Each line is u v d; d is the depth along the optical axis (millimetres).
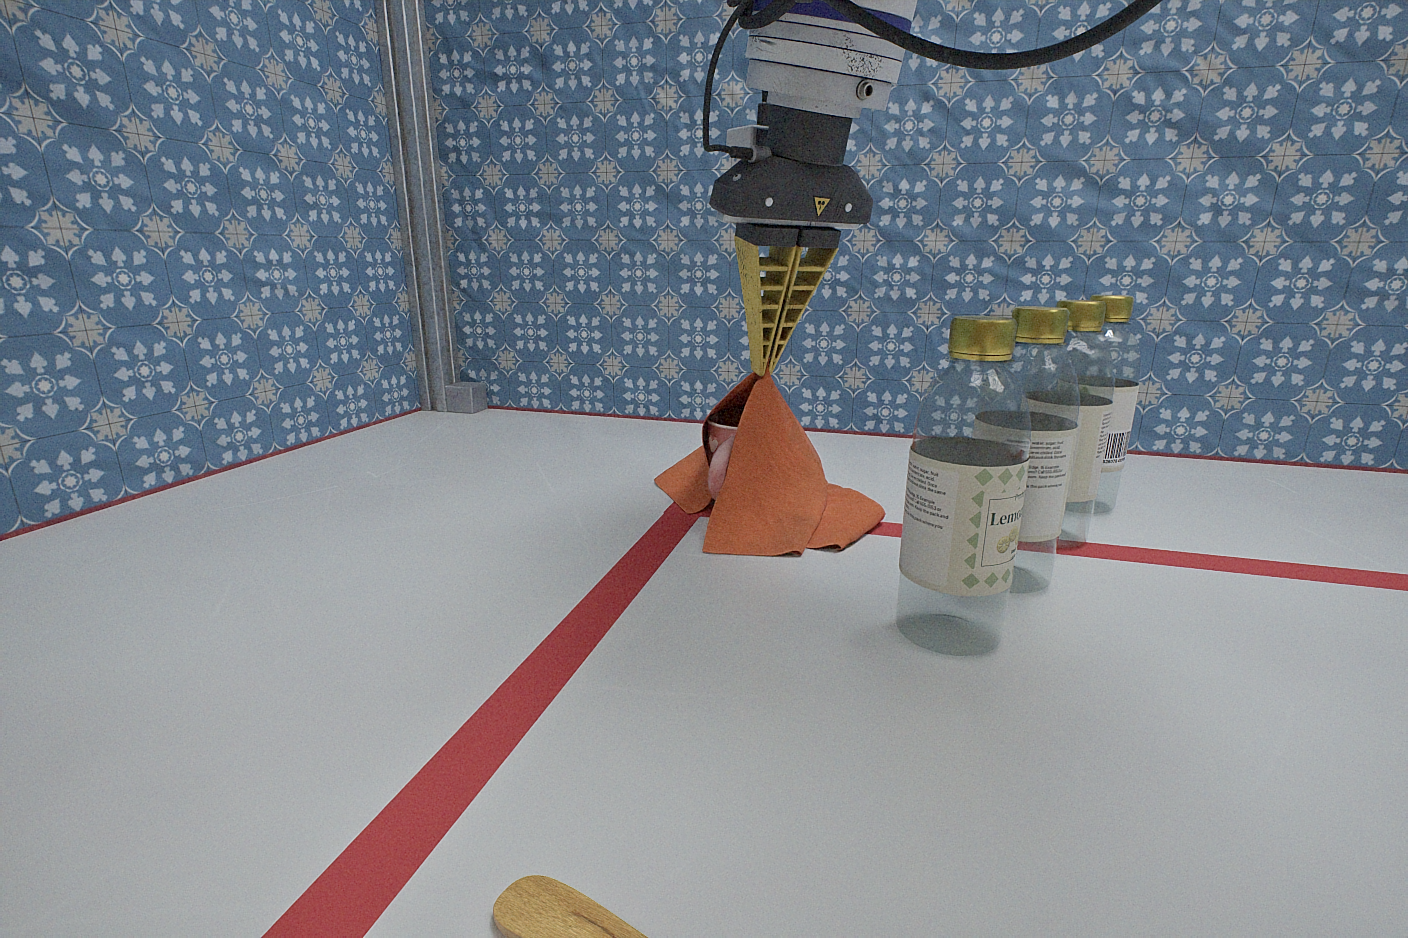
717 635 401
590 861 251
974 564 360
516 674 362
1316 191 668
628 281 873
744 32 761
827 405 850
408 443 797
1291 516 592
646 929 226
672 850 256
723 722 327
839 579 471
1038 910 234
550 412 954
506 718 328
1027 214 737
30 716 327
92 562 489
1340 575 482
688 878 245
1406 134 639
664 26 780
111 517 571
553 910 225
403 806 275
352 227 820
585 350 915
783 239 499
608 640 395
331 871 246
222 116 658
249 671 363
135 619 414
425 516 578
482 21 832
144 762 298
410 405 942
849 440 824
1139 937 225
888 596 448
